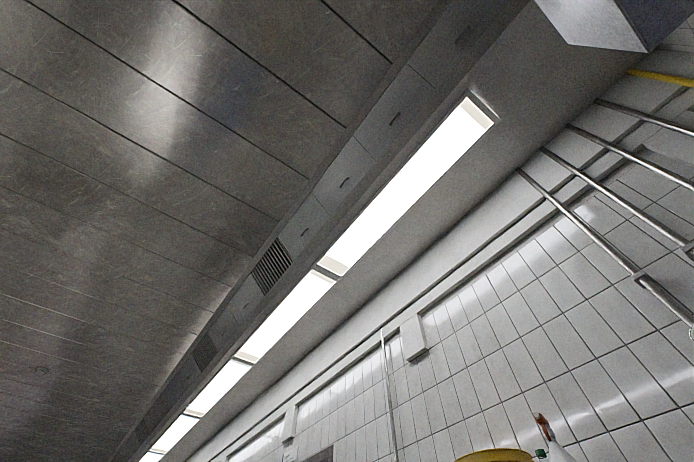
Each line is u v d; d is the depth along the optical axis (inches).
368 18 61.93
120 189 84.87
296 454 91.77
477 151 67.83
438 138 65.86
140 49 64.92
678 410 34.17
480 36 56.77
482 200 75.36
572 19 37.33
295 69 67.38
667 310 39.01
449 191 73.82
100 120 73.72
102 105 71.68
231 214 90.03
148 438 164.90
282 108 72.24
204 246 97.23
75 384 148.15
